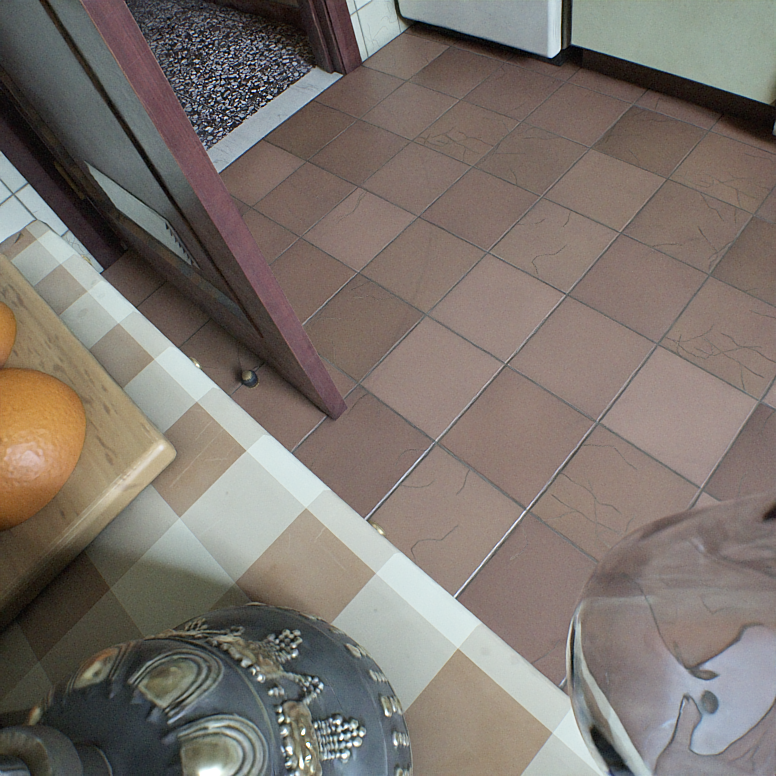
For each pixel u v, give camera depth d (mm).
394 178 1432
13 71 937
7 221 1238
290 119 1656
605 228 1224
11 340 267
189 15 2193
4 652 204
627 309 1112
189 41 2069
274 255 1375
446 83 1601
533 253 1226
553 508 947
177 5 2271
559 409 1034
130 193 968
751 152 1257
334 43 1641
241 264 738
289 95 1726
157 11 2283
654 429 980
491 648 176
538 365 1088
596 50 1380
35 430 212
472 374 1106
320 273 1315
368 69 1715
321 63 1759
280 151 1584
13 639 206
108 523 221
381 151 1497
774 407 955
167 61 2021
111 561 215
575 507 941
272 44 1922
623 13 1260
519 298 1174
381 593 191
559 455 991
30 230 338
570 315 1130
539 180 1333
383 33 1740
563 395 1047
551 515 942
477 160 1408
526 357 1102
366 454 1064
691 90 1353
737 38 1126
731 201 1197
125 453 222
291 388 1170
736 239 1146
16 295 286
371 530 205
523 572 905
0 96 1110
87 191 1234
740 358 1013
